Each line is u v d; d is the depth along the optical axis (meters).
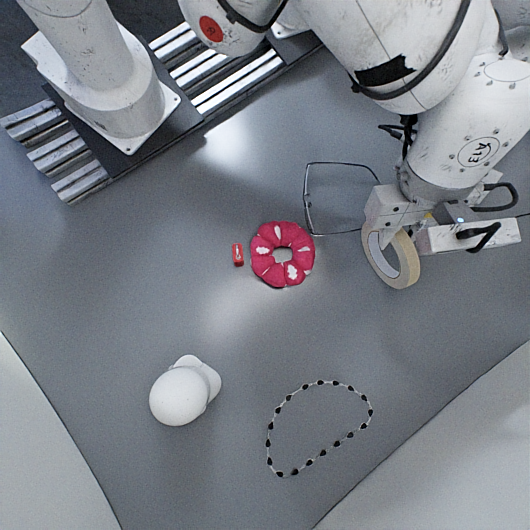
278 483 0.499
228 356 0.524
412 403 0.527
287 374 0.524
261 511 0.492
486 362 0.543
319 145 0.591
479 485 0.384
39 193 0.552
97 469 0.491
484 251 0.574
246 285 0.544
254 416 0.512
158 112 0.522
